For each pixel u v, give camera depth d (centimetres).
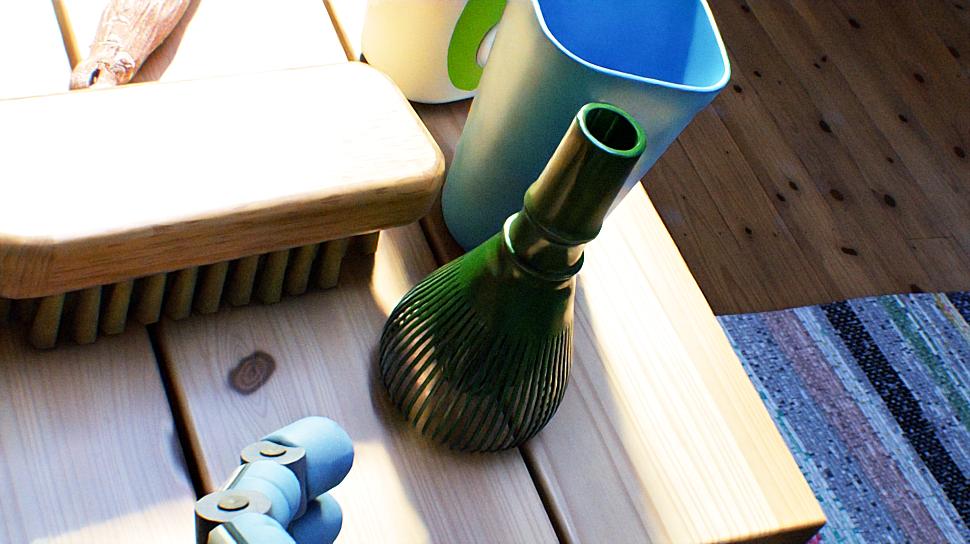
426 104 51.8
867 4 228.3
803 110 199.7
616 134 37.5
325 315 43.3
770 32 210.1
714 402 47.7
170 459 37.9
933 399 168.5
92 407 37.9
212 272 40.6
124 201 36.7
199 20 49.8
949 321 180.1
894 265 184.1
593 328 47.7
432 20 48.0
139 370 39.3
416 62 49.4
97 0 48.4
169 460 37.8
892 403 165.0
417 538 39.4
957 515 157.0
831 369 164.6
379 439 41.1
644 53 46.6
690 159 181.3
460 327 39.9
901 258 185.8
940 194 199.8
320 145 41.0
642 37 46.5
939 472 160.4
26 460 36.2
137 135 38.4
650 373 47.4
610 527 42.4
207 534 23.4
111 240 35.9
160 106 39.4
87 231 35.6
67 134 37.4
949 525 155.4
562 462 43.3
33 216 35.2
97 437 37.4
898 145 203.8
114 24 45.4
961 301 184.0
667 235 52.5
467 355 39.9
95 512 36.0
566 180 36.8
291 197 39.2
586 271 49.4
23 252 34.6
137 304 40.1
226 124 40.0
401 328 41.3
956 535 154.8
